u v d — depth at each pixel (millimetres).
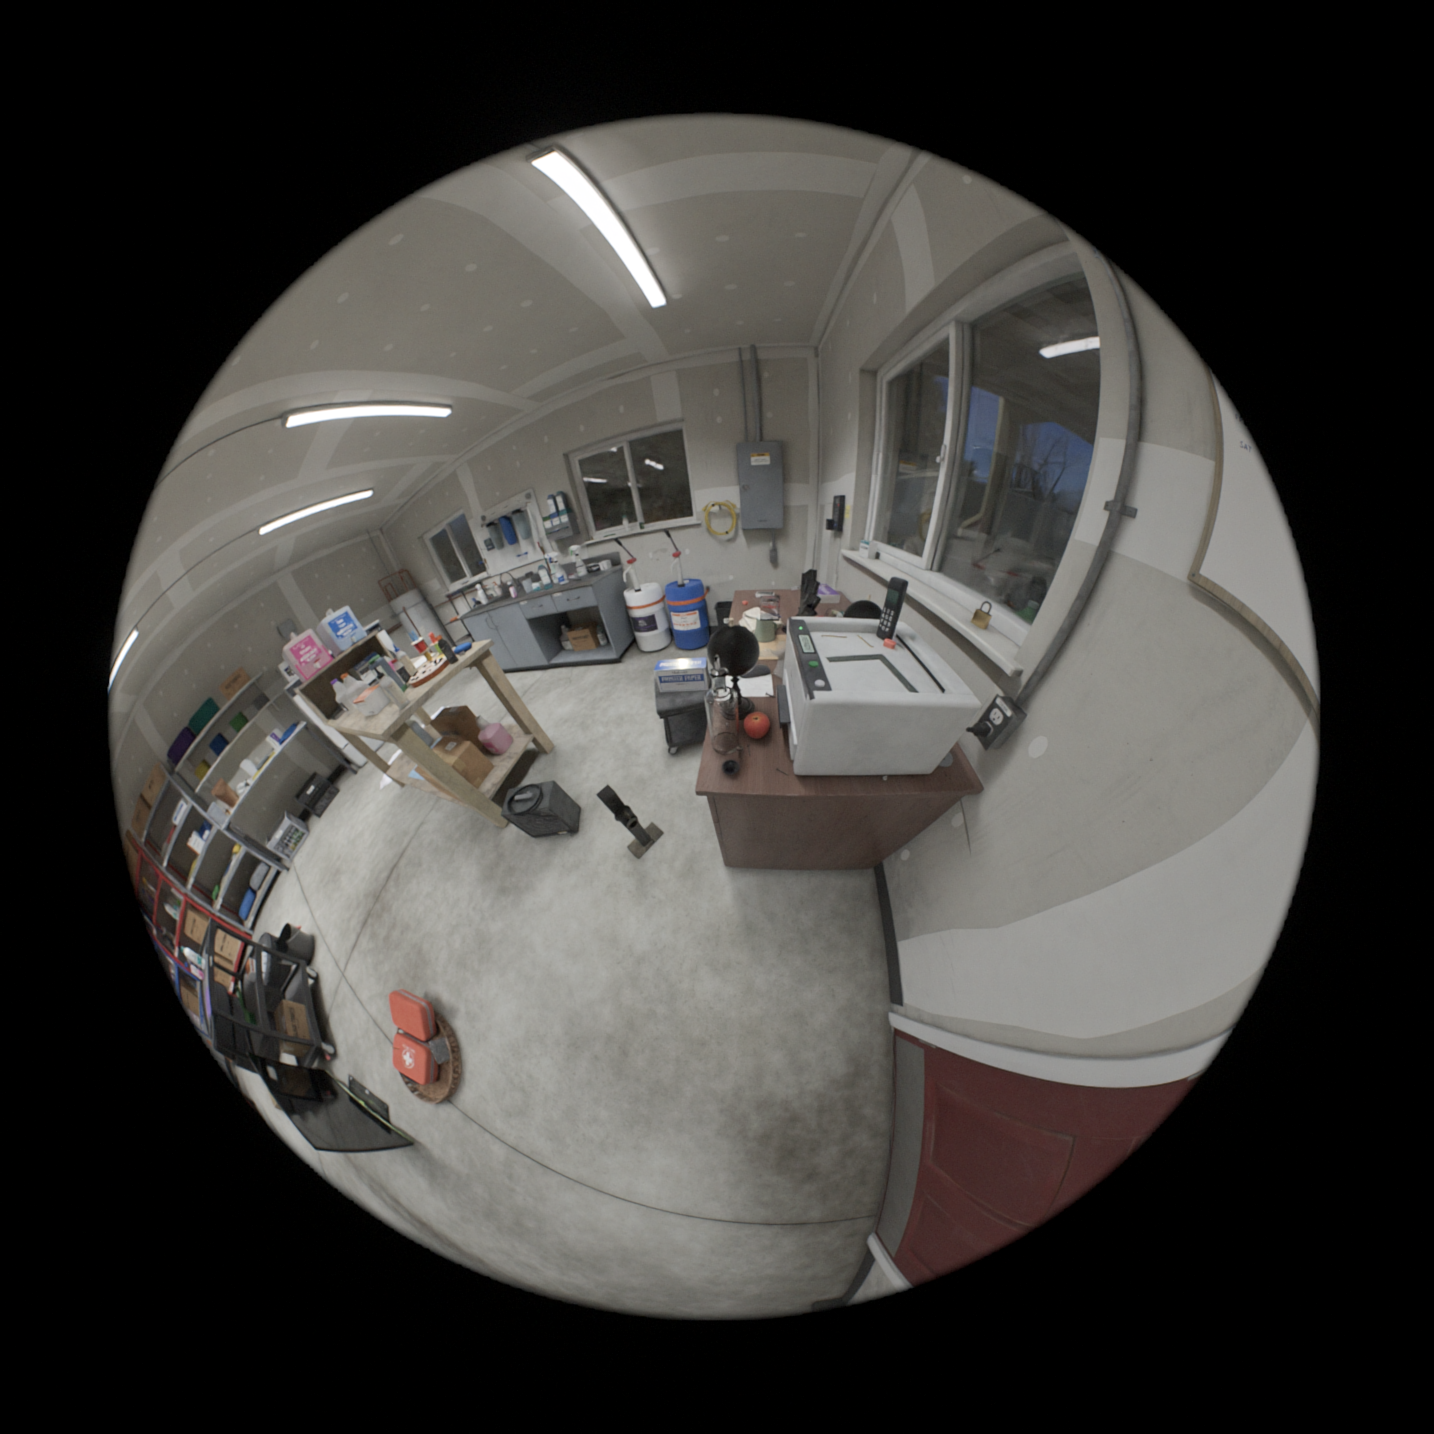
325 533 973
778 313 615
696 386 1231
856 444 905
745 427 1416
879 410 727
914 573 831
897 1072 372
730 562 2272
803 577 975
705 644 2607
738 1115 365
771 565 2240
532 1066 444
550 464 1665
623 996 697
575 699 2181
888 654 539
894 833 662
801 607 1022
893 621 536
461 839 1204
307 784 1206
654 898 995
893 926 719
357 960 509
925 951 518
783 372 1092
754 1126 329
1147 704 114
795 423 1365
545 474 1728
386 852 1075
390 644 2087
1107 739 179
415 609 2462
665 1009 665
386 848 1098
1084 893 167
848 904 886
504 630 2322
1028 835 312
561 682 2443
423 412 617
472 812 1354
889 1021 527
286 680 956
